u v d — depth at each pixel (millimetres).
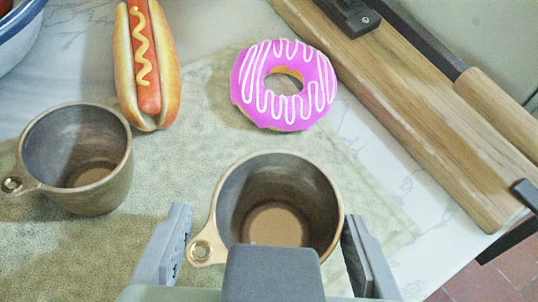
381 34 488
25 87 438
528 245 1373
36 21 430
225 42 495
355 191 412
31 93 435
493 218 391
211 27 504
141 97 376
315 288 140
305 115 414
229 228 306
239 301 132
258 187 317
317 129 443
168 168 405
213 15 514
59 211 374
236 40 498
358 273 223
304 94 423
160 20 441
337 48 471
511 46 483
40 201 377
